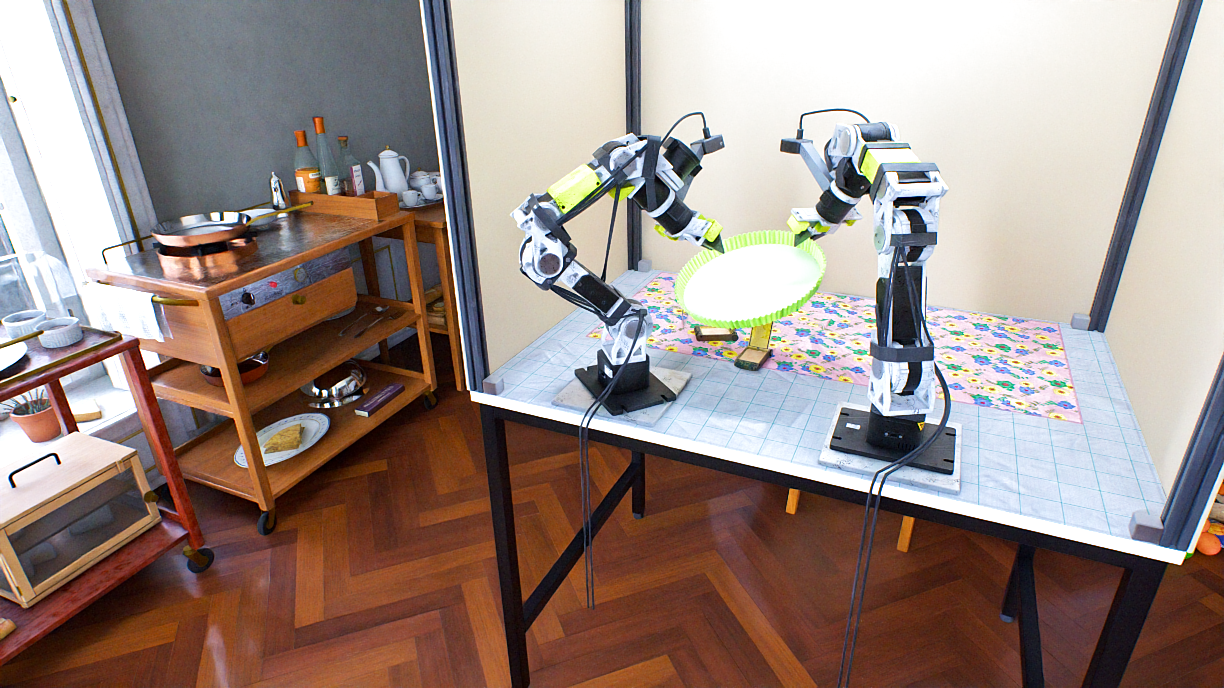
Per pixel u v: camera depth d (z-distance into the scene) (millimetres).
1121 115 1382
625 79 1743
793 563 2086
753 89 1652
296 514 2340
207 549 2098
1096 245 1486
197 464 2376
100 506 1880
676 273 1917
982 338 1504
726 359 1439
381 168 2912
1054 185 1475
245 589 2037
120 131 2191
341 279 2331
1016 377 1345
